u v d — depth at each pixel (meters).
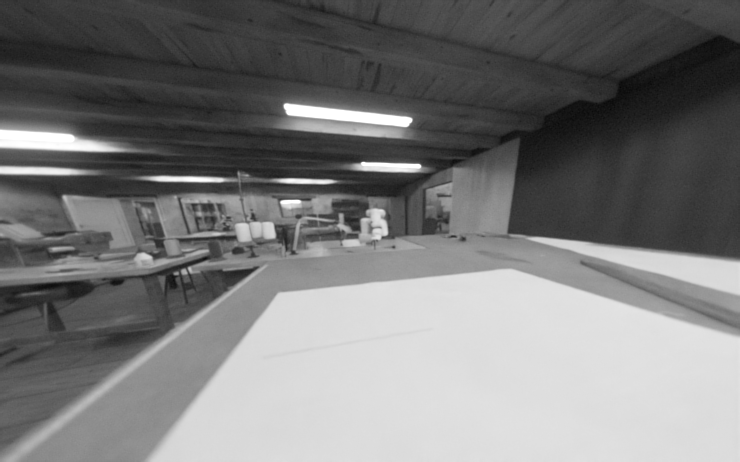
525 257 0.893
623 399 0.219
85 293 1.059
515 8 1.024
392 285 0.585
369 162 3.536
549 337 0.328
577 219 1.970
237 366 0.282
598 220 1.811
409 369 0.267
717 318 0.368
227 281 2.240
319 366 0.278
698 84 1.272
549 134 2.136
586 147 1.840
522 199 2.511
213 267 0.909
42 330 1.319
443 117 1.920
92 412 0.220
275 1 0.957
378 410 0.214
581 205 1.928
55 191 4.910
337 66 1.392
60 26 1.057
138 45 1.183
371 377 0.257
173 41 1.162
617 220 1.695
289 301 0.493
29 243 0.962
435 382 0.246
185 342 0.341
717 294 0.472
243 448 0.182
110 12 0.878
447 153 3.265
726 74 1.184
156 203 5.482
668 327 0.347
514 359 0.282
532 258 0.871
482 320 0.384
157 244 1.923
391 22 1.083
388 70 1.442
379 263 0.853
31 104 1.585
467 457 0.170
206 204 5.755
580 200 1.931
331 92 1.613
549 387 0.236
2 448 0.632
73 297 1.016
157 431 0.199
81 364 0.995
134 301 1.753
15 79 1.437
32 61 1.170
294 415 0.210
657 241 1.497
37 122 2.001
